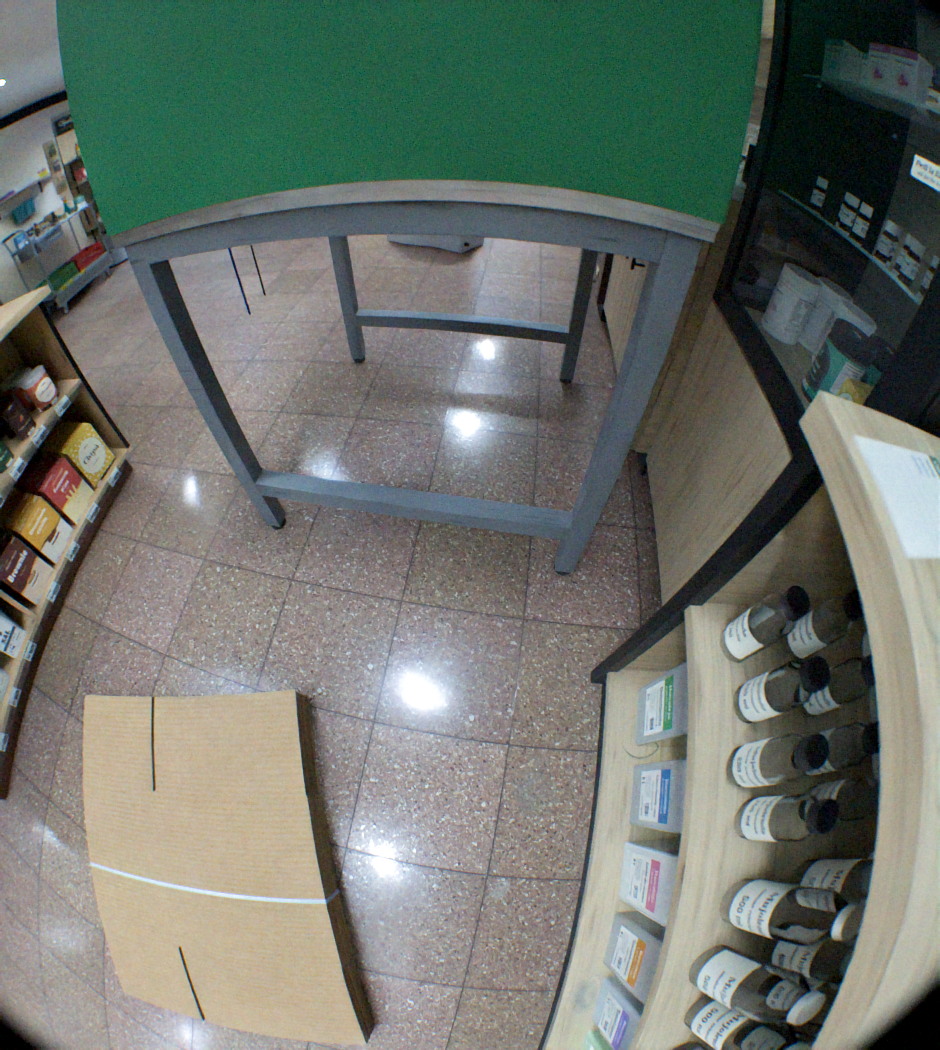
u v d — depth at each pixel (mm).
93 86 238
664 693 668
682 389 944
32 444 851
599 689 922
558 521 940
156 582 1093
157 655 960
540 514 952
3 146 1206
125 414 1571
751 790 365
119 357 1888
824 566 410
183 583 1095
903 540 169
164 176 389
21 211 1791
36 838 538
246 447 959
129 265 2974
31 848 507
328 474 1322
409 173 393
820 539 370
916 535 169
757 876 289
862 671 313
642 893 465
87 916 437
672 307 477
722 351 726
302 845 636
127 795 641
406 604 1068
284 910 540
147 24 185
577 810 755
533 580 1100
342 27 245
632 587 1075
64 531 1033
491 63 275
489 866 689
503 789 796
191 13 193
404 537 1184
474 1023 422
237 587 1093
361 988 481
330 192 424
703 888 299
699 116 265
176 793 669
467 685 944
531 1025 407
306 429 1445
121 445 1272
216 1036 290
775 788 359
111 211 425
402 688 941
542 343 1724
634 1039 169
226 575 1114
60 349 899
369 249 2414
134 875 518
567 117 311
